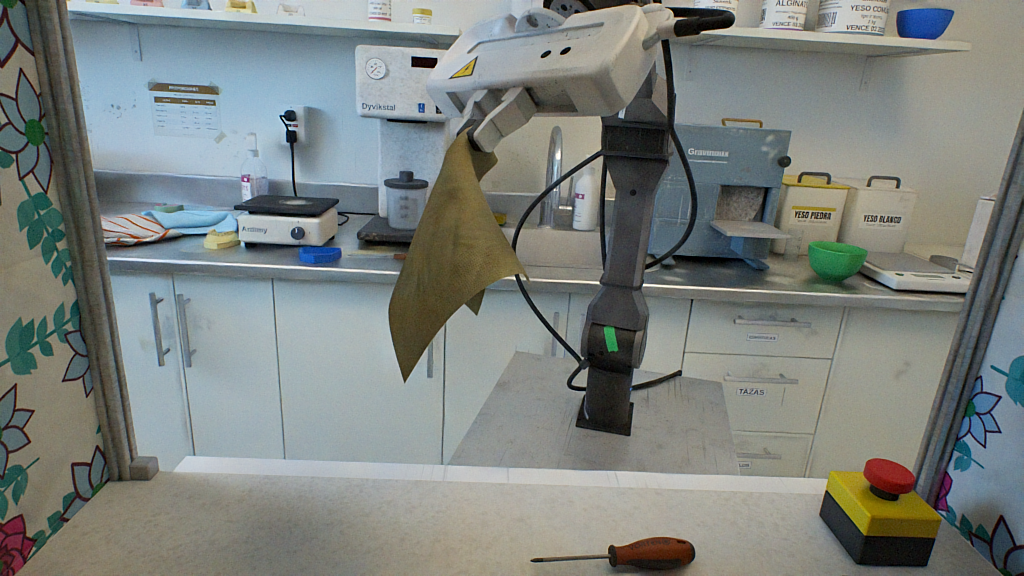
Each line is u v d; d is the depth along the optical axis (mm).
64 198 507
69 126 489
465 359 1366
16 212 462
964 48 1465
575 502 603
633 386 961
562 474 652
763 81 1738
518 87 420
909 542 536
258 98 1728
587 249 1743
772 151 1407
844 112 1769
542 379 982
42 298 493
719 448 815
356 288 1309
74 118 493
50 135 491
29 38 467
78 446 546
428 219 418
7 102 449
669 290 1286
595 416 845
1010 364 544
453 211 402
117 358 567
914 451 1463
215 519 550
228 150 1772
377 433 1421
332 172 1797
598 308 819
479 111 449
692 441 828
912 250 1768
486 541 544
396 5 1659
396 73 1366
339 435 1421
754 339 1363
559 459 768
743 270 1437
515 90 420
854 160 1813
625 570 520
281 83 1717
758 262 1460
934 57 1726
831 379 1398
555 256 1746
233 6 1456
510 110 416
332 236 1484
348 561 511
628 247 794
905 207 1585
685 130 1388
